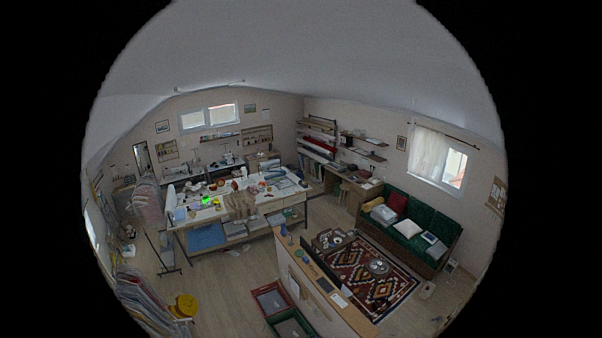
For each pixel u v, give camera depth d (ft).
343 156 15.415
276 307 6.845
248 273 9.132
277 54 3.005
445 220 7.806
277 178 11.912
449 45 0.924
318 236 8.681
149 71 1.877
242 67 4.378
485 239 5.507
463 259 7.006
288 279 6.639
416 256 7.905
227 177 17.513
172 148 14.034
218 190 10.969
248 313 6.985
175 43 1.208
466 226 6.983
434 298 6.208
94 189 7.747
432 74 2.579
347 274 8.820
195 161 15.479
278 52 2.810
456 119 5.305
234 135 15.731
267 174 12.664
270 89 15.458
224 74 5.436
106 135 4.190
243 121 16.318
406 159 10.245
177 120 13.505
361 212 11.225
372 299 7.266
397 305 6.613
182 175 14.240
